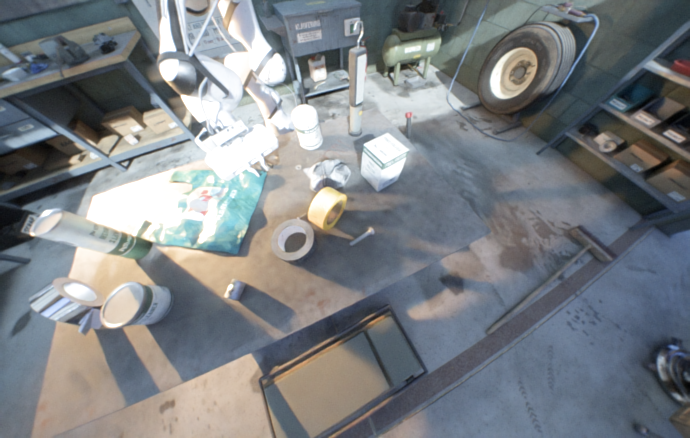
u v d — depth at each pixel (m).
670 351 0.889
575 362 0.949
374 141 0.490
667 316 1.026
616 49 1.223
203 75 0.361
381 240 0.486
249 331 0.388
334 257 0.466
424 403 0.902
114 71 1.584
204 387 0.950
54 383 0.334
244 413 0.896
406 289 1.188
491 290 1.166
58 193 1.689
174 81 0.343
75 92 1.526
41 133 1.269
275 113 0.822
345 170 0.583
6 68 1.203
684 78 0.918
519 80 1.666
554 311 1.086
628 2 1.091
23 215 1.415
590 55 1.356
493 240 1.337
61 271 1.284
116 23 1.356
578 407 0.851
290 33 1.561
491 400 0.893
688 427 0.657
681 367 0.832
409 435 0.842
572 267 1.216
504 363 0.970
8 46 1.189
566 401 0.868
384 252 0.470
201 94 0.386
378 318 1.043
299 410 0.832
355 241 0.472
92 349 0.368
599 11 1.221
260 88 0.748
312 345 1.047
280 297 0.422
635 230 1.334
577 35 1.375
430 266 1.257
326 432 0.806
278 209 0.543
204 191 0.562
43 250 1.374
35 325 1.092
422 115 2.128
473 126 2.005
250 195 0.567
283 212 0.537
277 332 0.386
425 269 1.248
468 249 1.309
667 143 1.042
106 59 1.139
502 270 1.227
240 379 0.969
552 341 1.008
